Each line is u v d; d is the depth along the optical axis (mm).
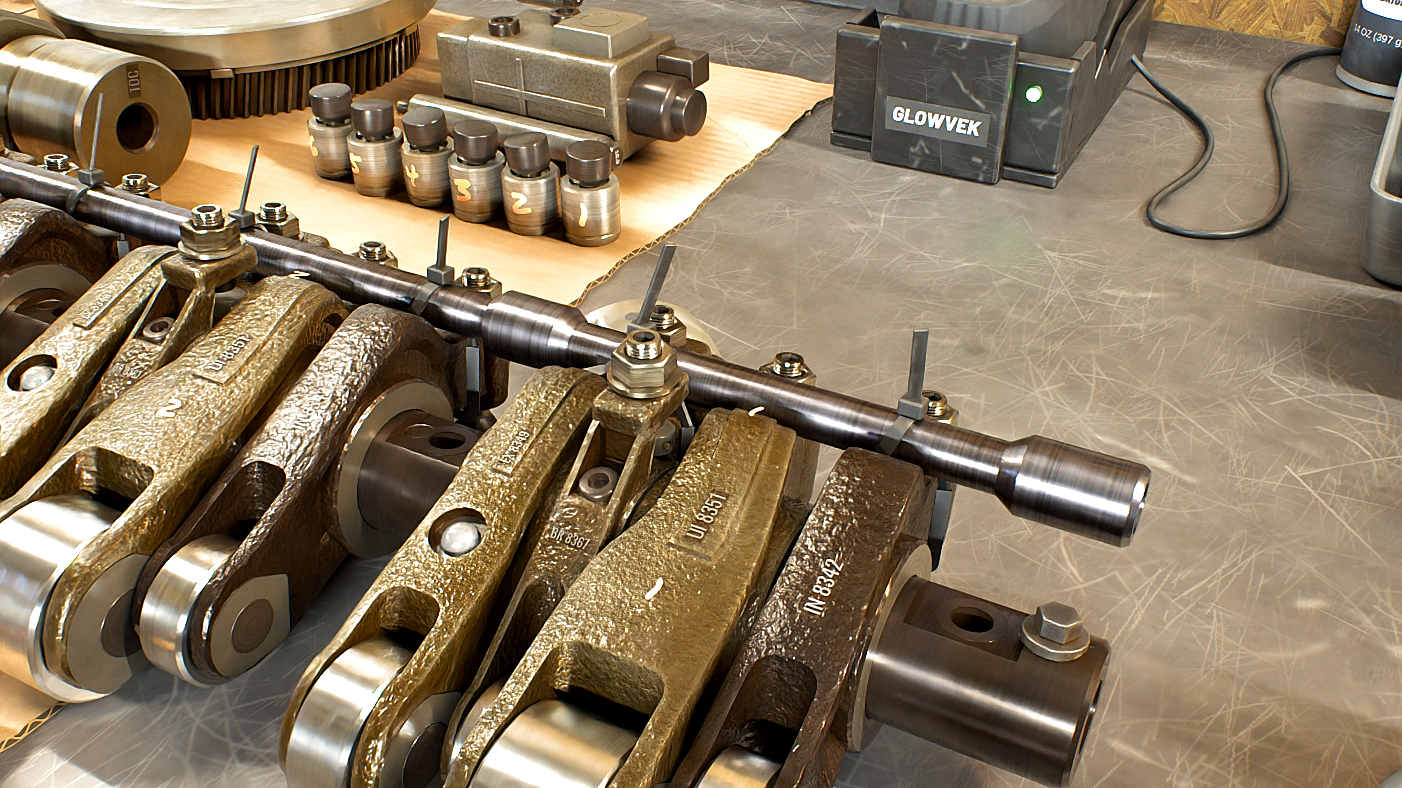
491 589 341
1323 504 460
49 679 356
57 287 480
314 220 638
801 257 613
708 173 683
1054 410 508
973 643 326
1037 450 353
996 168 671
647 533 338
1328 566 433
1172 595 421
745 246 623
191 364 403
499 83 694
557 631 320
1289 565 433
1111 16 745
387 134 650
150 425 386
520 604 346
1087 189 675
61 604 347
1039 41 669
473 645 345
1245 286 590
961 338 553
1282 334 555
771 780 300
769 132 728
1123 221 644
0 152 560
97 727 376
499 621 362
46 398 406
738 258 613
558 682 323
